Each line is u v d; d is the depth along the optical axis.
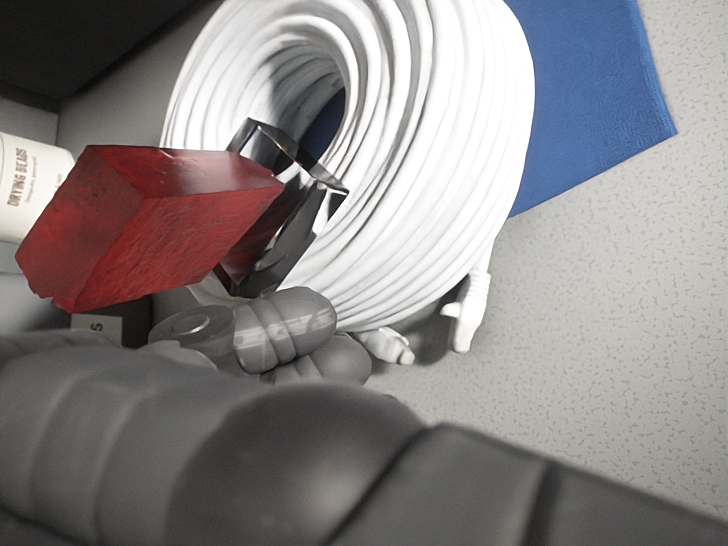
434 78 0.171
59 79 0.457
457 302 0.211
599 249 0.191
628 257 0.184
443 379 0.219
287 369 0.113
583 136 0.200
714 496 0.159
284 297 0.103
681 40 0.186
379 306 0.207
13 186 0.309
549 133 0.209
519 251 0.209
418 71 0.177
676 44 0.186
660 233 0.179
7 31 0.397
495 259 0.214
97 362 0.054
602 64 0.200
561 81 0.209
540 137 0.211
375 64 0.189
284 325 0.101
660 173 0.183
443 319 0.224
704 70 0.180
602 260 0.189
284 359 0.103
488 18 0.183
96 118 0.467
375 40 0.193
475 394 0.210
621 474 0.174
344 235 0.182
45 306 0.313
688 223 0.175
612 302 0.185
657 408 0.171
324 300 0.106
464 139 0.172
